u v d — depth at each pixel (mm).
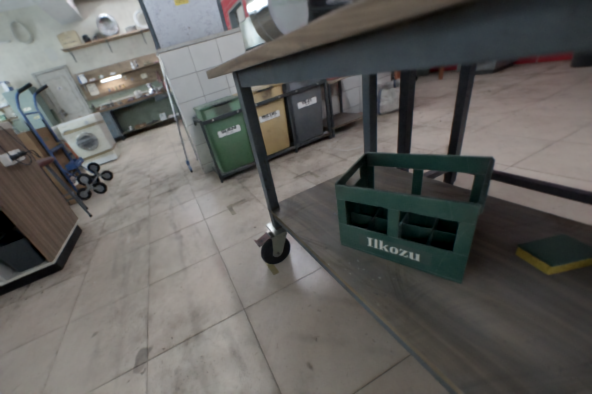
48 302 1320
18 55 5497
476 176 564
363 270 614
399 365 664
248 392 704
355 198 585
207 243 1398
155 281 1233
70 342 1040
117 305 1158
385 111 2500
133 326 1023
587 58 2147
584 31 152
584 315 416
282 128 2148
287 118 2231
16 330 1196
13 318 1282
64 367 941
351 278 603
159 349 899
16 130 5734
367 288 568
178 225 1673
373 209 725
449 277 528
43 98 5937
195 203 1905
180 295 1104
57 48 5685
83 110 6284
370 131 997
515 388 363
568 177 1093
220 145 2003
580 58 2182
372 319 787
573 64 2245
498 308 460
